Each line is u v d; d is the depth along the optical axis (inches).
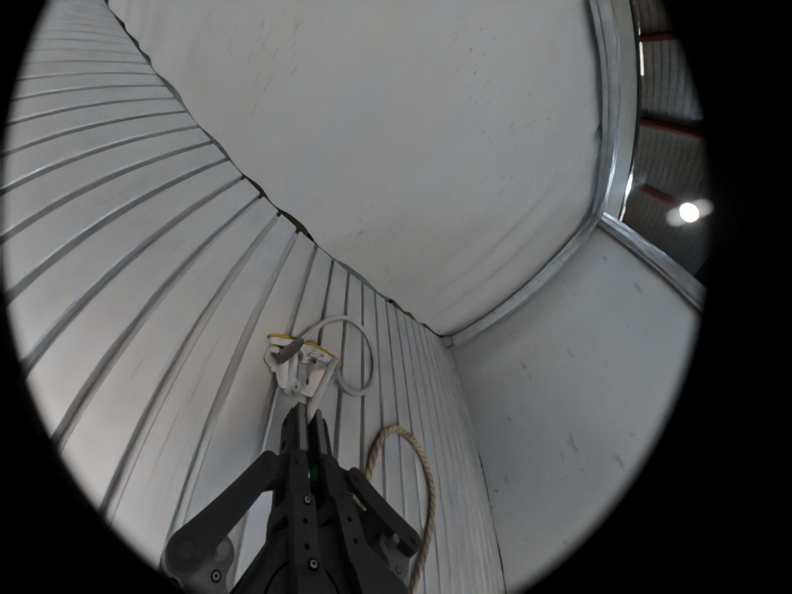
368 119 8.13
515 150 7.78
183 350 2.78
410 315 73.90
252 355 4.37
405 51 6.15
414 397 8.68
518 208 9.89
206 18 4.47
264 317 5.70
